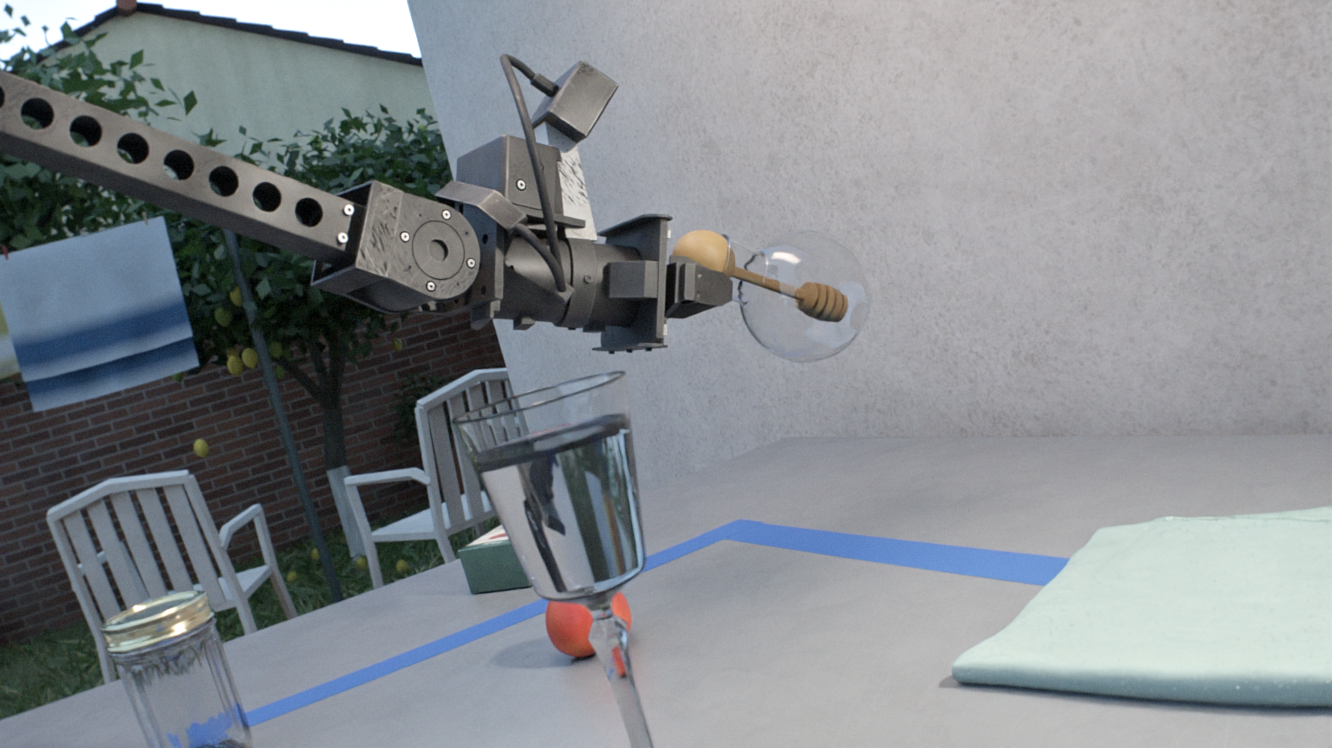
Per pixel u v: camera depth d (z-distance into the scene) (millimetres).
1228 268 848
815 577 766
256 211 607
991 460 955
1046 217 998
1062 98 943
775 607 725
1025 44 960
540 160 667
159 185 569
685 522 1045
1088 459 866
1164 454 815
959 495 872
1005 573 664
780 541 885
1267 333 832
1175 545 594
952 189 1091
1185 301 893
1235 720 411
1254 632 459
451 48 2089
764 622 702
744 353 1504
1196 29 810
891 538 809
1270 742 387
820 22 1185
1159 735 420
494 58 1931
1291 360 820
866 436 1324
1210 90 816
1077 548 670
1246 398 865
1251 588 506
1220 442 800
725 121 1390
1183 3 813
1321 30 723
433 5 2110
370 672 812
